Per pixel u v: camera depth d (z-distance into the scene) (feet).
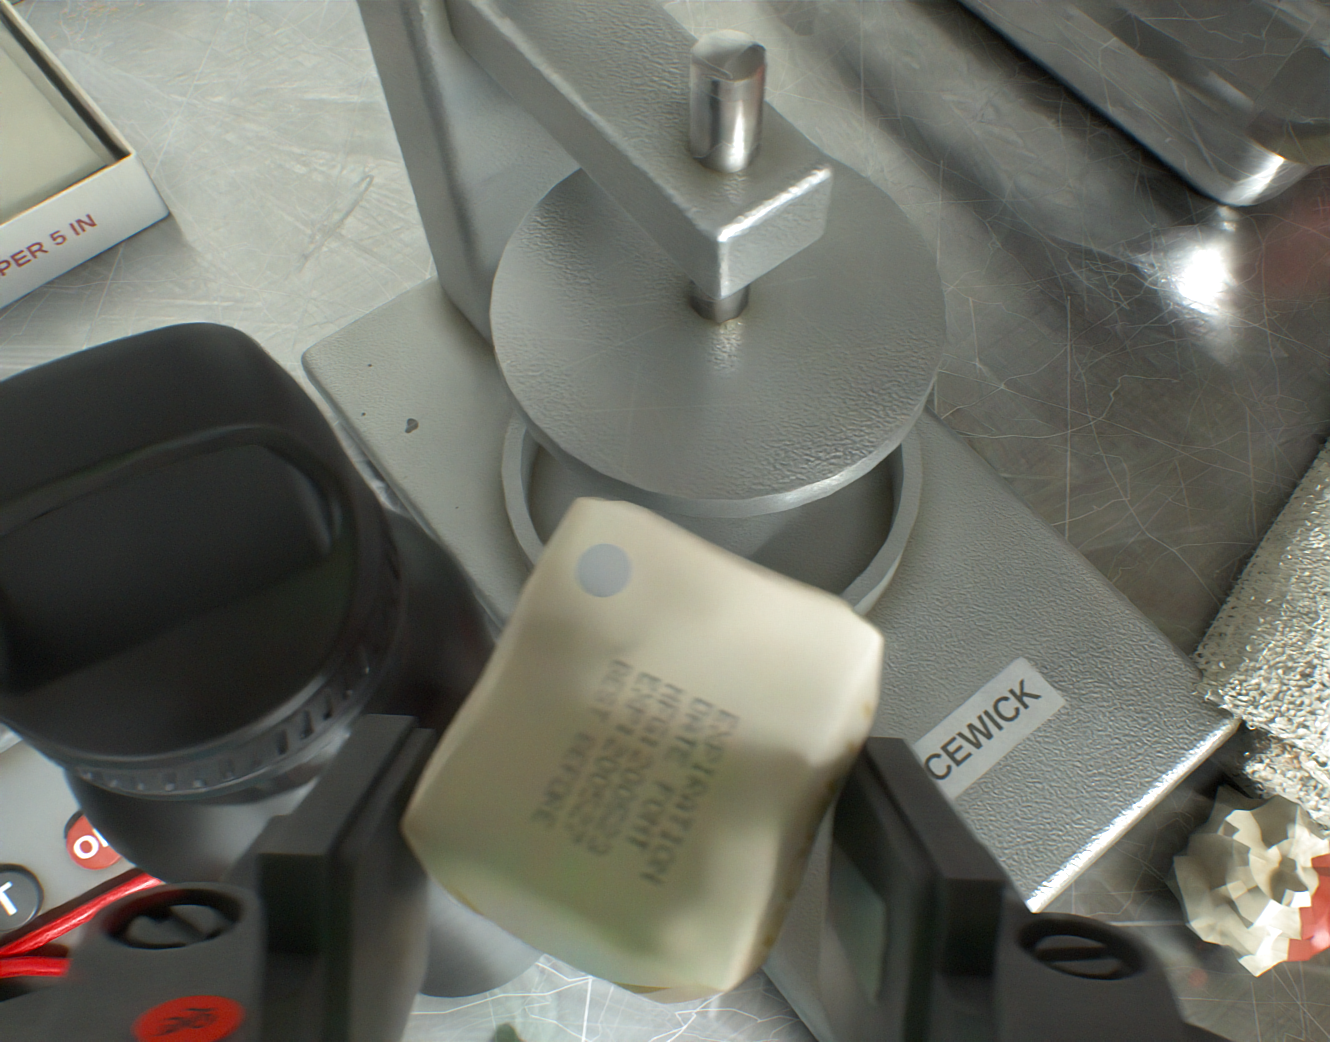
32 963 1.082
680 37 0.904
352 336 1.413
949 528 1.305
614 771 0.355
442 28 0.990
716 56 0.780
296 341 1.528
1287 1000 1.183
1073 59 1.660
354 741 0.387
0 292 1.526
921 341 0.998
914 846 0.339
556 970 1.189
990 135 1.702
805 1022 1.104
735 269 0.861
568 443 0.950
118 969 0.254
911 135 1.700
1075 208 1.642
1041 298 1.571
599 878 0.344
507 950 1.026
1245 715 1.191
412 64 1.026
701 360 0.987
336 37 1.778
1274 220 1.636
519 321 1.003
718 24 1.798
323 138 1.686
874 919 0.353
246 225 1.613
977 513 1.314
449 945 0.884
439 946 0.872
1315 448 1.472
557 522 1.304
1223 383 1.514
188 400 0.428
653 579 0.373
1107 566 1.396
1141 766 1.187
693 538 0.381
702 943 0.340
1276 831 1.144
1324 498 1.326
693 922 0.342
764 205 0.833
